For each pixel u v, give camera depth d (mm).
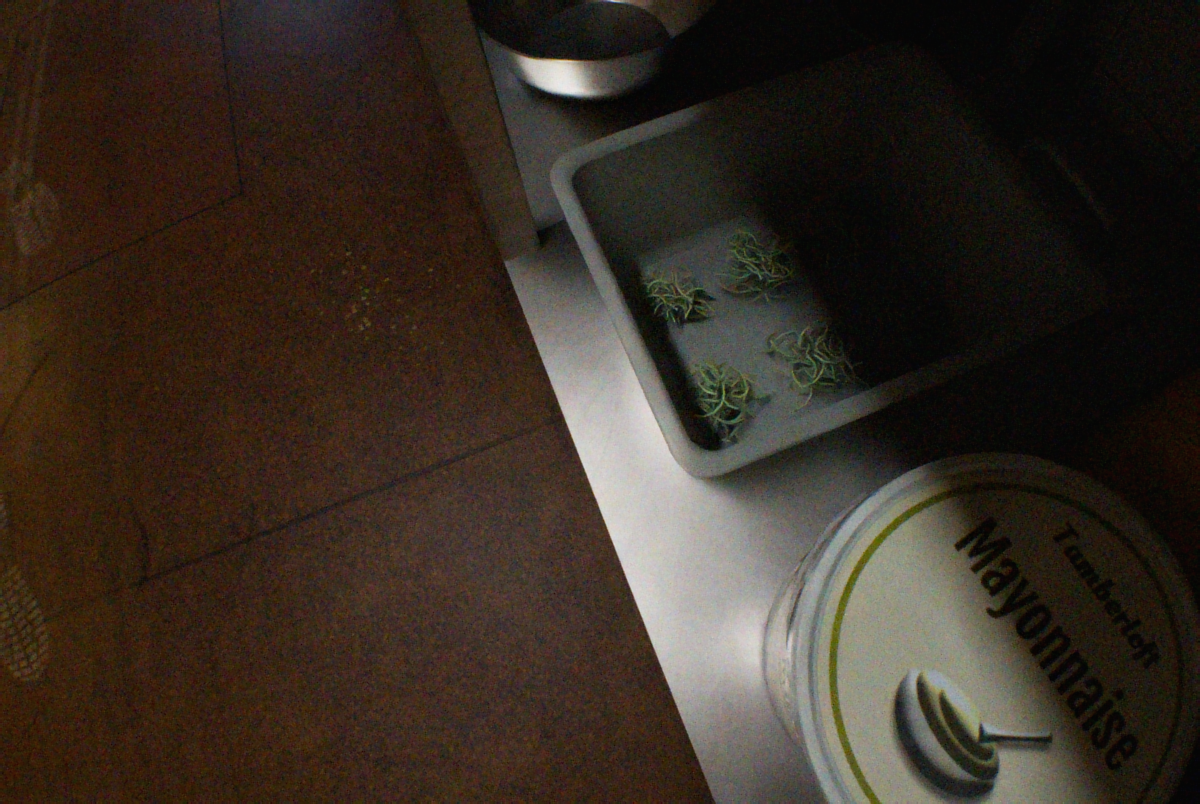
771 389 540
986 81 640
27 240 950
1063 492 316
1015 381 524
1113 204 567
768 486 513
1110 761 268
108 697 685
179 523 755
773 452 373
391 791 632
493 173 496
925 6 605
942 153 483
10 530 771
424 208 885
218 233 906
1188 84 504
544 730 643
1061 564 304
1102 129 608
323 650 689
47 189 986
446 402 780
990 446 508
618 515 516
